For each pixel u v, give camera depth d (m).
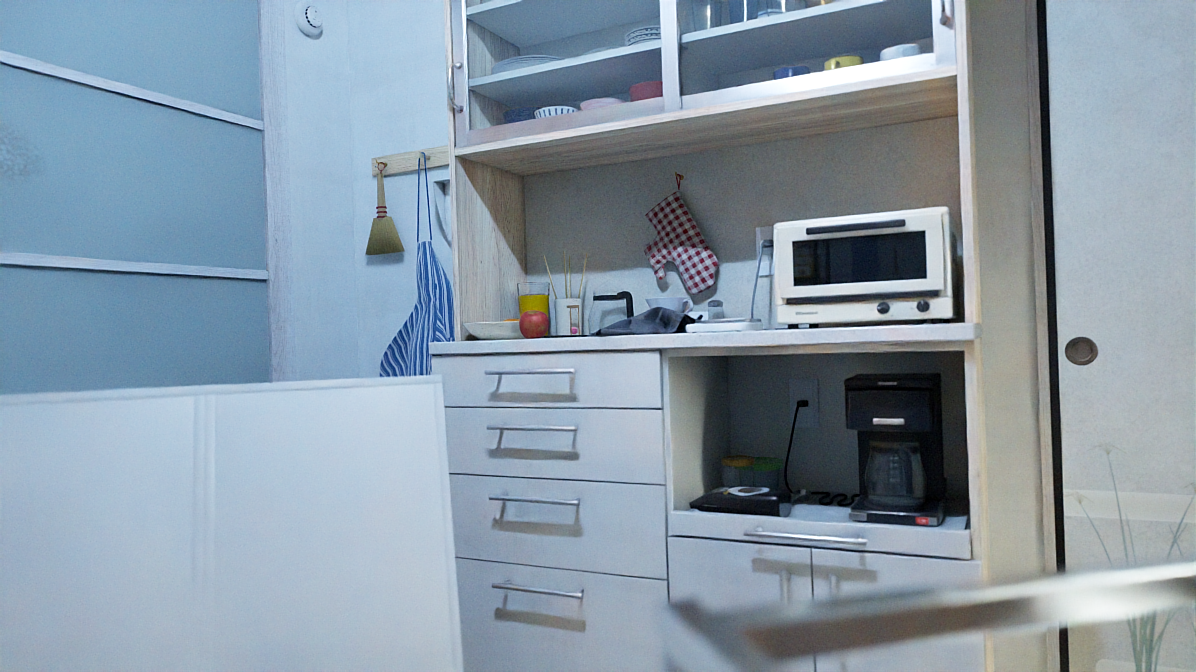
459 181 2.079
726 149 2.088
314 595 1.273
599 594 1.784
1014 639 1.825
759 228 2.045
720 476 2.012
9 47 1.737
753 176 2.058
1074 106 1.782
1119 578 0.593
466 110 2.054
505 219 2.265
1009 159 1.816
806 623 0.533
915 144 1.886
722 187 2.094
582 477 1.799
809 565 1.579
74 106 1.854
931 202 1.872
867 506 1.640
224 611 1.232
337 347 2.593
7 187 1.724
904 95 1.669
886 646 0.547
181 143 2.093
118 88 1.939
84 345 1.858
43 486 1.216
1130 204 1.738
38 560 1.186
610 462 1.767
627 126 1.848
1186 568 0.609
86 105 1.879
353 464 1.349
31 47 1.776
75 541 1.206
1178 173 1.700
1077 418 1.787
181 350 2.075
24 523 1.195
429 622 1.307
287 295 2.369
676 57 1.799
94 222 1.887
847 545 1.546
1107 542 1.765
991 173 1.833
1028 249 1.802
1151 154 1.720
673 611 0.550
